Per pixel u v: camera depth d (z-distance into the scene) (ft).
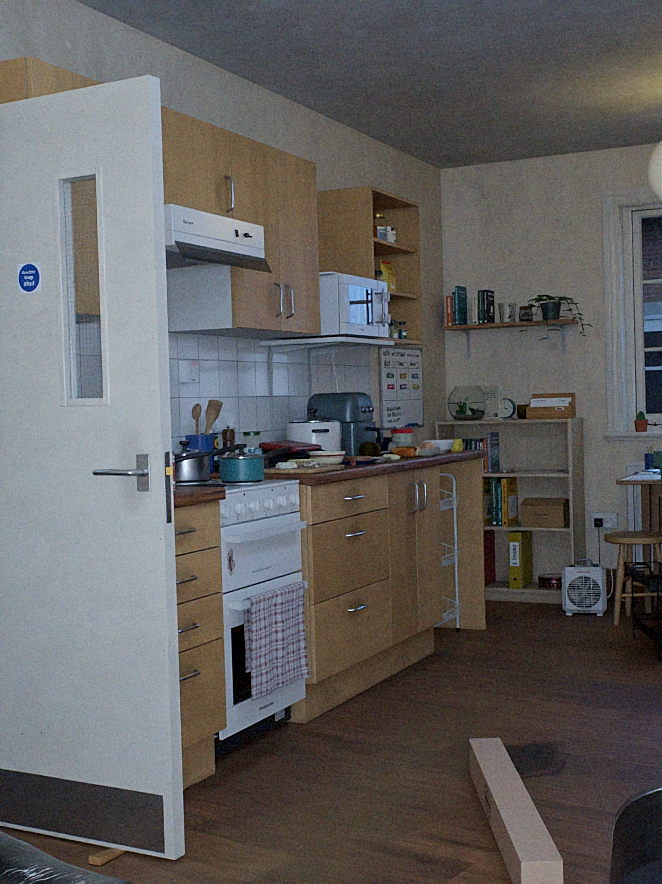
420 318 19.924
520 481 23.031
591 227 22.366
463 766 12.372
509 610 21.436
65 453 10.368
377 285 17.525
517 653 17.792
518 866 8.995
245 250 13.750
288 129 17.893
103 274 10.071
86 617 10.321
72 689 10.429
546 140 21.295
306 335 16.433
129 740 10.141
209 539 12.023
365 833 10.525
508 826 9.618
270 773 12.324
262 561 13.208
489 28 14.780
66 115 10.224
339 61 16.015
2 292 10.656
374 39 15.092
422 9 13.992
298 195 15.876
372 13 14.083
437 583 17.725
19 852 5.209
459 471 19.742
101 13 13.783
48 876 4.904
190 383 15.324
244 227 13.737
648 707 14.498
